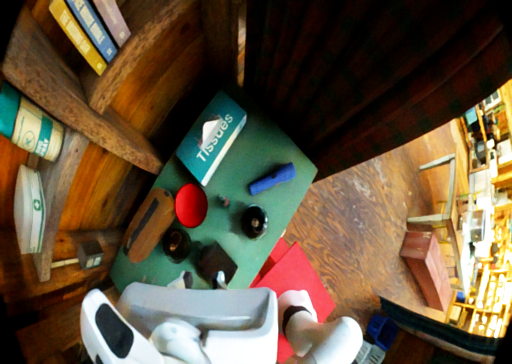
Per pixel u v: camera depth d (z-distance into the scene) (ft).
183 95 2.265
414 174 5.756
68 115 0.488
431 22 0.366
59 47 0.389
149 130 1.980
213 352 0.377
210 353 0.377
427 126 0.782
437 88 0.574
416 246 4.483
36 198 0.401
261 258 1.895
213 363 0.383
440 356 1.672
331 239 4.920
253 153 2.022
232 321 0.481
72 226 1.158
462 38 0.243
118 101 1.257
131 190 2.211
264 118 2.090
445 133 6.820
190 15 1.454
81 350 1.197
